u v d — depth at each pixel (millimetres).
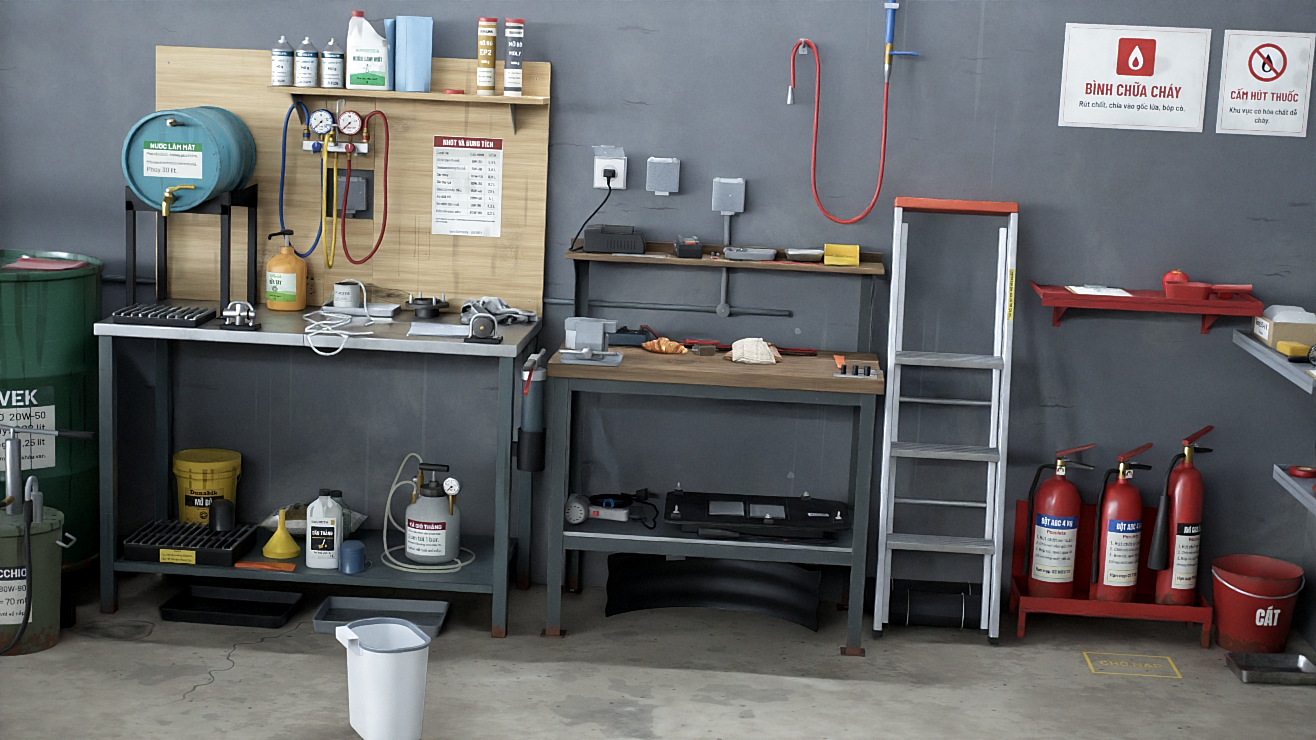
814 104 5694
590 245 5643
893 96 5674
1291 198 5643
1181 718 5021
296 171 5796
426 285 5826
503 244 5789
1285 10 5556
